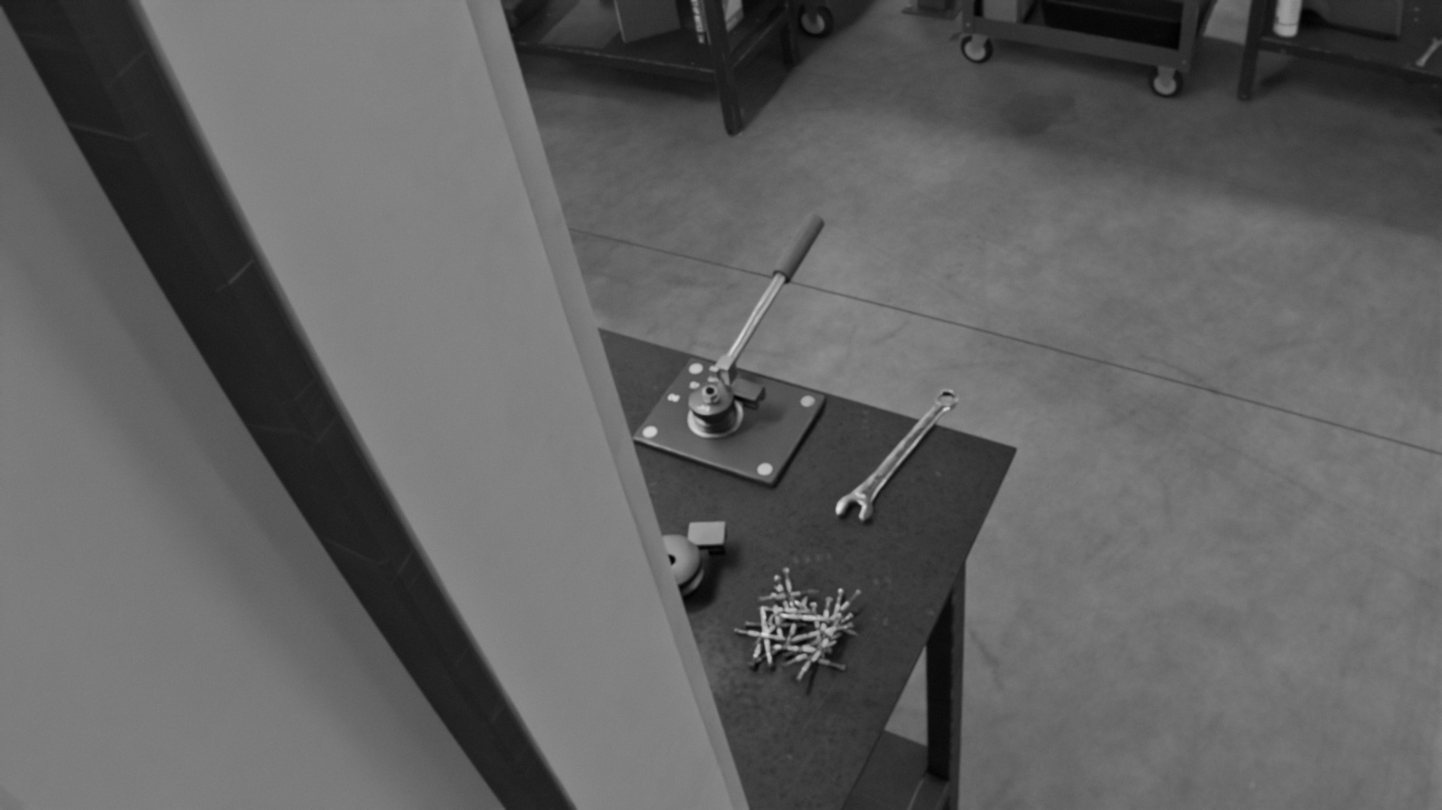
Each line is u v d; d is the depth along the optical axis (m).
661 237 3.044
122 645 0.109
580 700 0.175
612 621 0.177
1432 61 2.801
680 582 1.131
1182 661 2.009
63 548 0.101
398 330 0.118
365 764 0.150
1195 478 2.279
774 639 1.107
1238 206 2.827
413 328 0.120
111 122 0.084
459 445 0.132
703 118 3.408
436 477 0.130
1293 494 2.214
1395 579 2.044
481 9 0.133
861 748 1.016
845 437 1.269
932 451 1.238
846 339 2.689
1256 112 3.091
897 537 1.168
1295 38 2.940
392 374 0.119
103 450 0.102
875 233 2.936
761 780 1.009
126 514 0.106
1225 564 2.132
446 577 0.136
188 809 0.123
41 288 0.092
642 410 1.339
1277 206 2.808
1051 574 2.178
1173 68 3.065
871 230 2.946
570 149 3.394
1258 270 2.660
